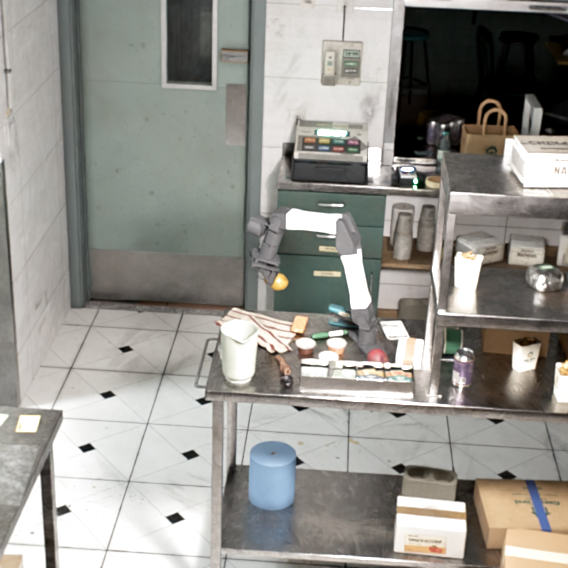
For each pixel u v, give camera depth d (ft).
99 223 20.109
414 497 13.973
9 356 16.902
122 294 20.638
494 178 11.681
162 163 19.581
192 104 19.123
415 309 19.106
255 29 18.136
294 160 17.820
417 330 13.608
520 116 32.076
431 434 17.053
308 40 18.195
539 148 11.448
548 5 17.576
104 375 18.278
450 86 33.528
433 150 19.157
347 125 18.416
